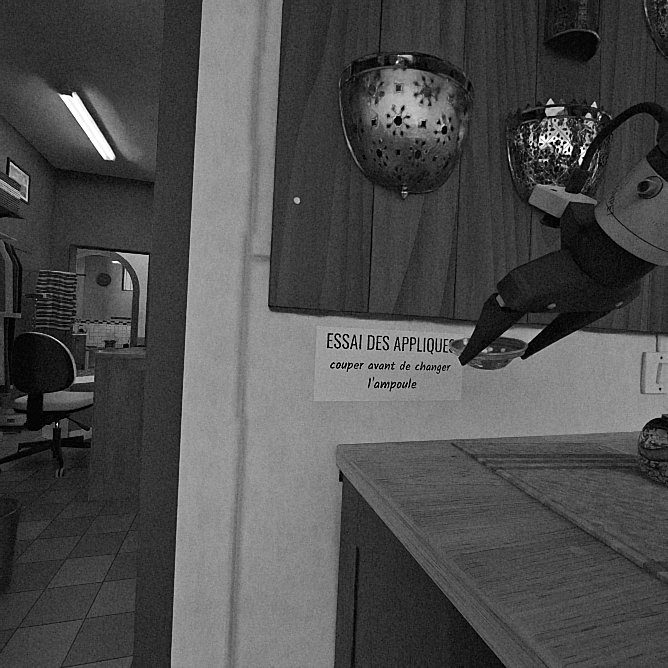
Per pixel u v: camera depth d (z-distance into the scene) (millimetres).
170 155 485
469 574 228
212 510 474
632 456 487
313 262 487
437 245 540
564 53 608
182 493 464
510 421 609
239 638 485
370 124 464
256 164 488
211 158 471
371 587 390
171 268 486
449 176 542
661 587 222
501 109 572
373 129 464
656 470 385
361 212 506
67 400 2607
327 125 491
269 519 495
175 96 486
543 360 628
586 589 217
